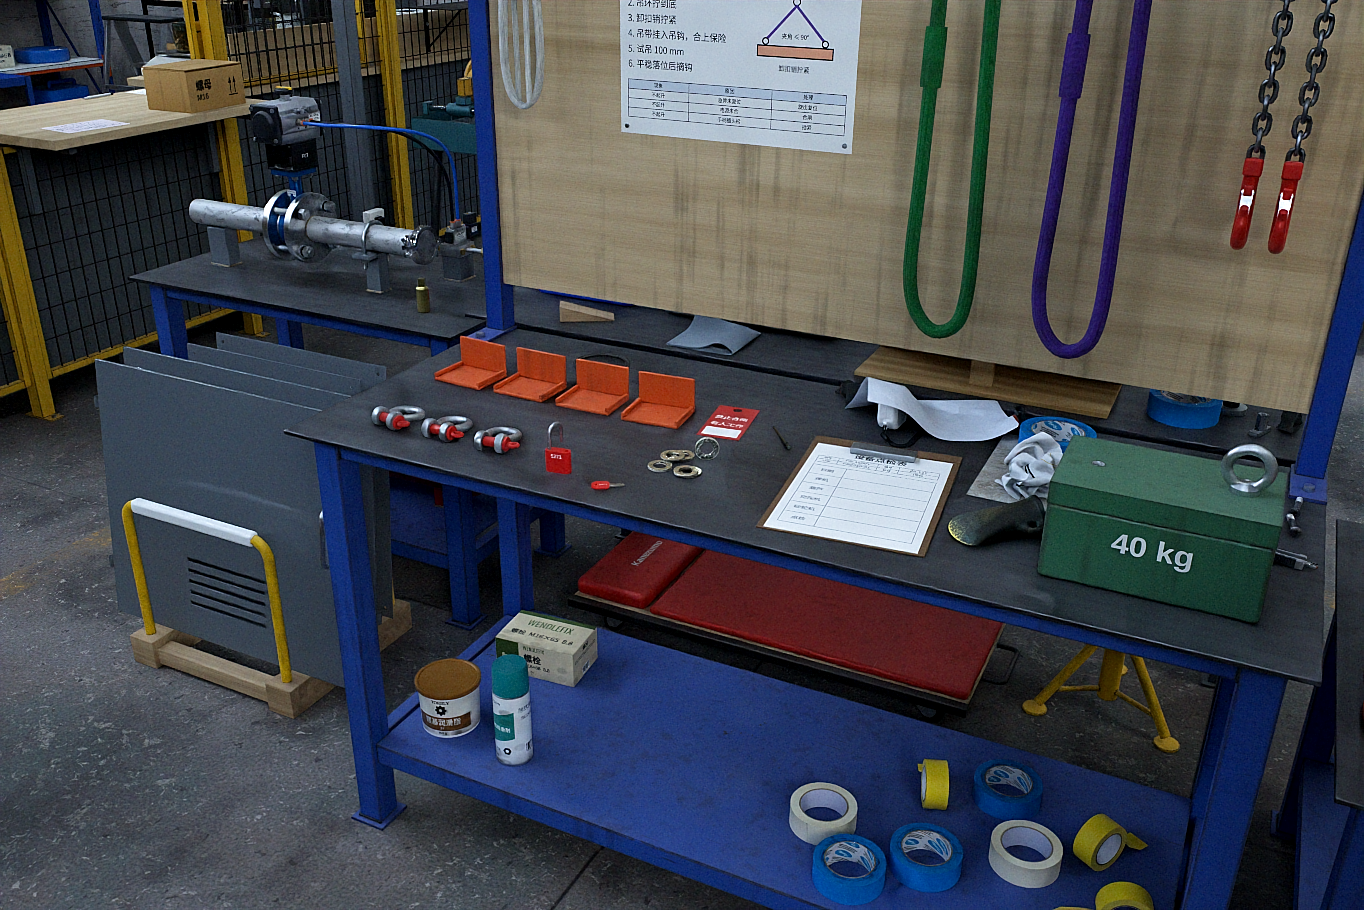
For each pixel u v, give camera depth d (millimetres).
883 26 1837
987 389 2102
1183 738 2515
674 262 2151
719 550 1677
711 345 2310
